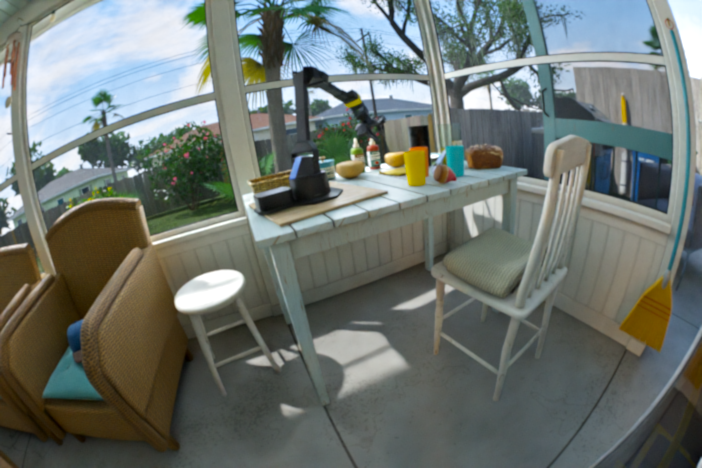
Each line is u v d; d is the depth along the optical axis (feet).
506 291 2.203
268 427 2.761
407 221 2.737
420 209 2.760
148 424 1.986
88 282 3.168
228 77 3.651
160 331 3.027
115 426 1.878
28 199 2.615
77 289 3.116
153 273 3.322
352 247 5.366
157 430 2.057
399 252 5.857
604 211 2.505
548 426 1.879
